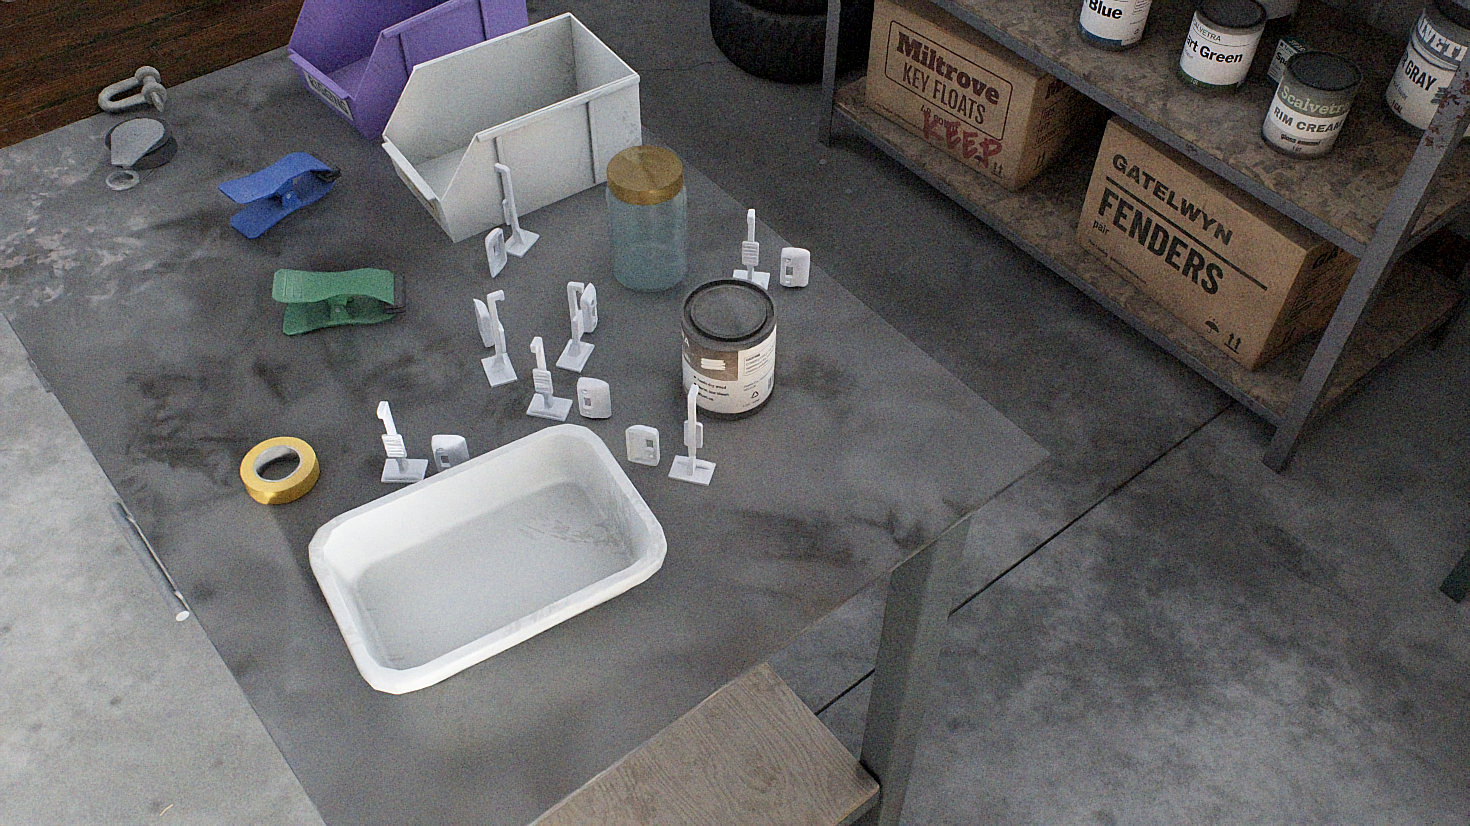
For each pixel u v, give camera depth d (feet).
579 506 3.759
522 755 3.252
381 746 3.265
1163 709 6.432
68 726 6.315
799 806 5.322
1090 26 7.290
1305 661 6.623
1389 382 7.908
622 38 10.283
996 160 8.395
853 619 6.752
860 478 3.848
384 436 3.682
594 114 4.521
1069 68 7.254
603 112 4.540
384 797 3.177
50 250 4.468
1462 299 7.767
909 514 3.762
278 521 3.722
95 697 6.418
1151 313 7.719
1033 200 8.400
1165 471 7.430
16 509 7.169
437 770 3.224
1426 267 8.591
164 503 3.761
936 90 8.448
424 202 4.587
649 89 9.835
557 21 4.746
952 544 4.215
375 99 4.813
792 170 9.209
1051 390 7.836
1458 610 6.838
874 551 3.674
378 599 3.543
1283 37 6.976
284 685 3.376
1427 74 6.608
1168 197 7.315
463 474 3.642
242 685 3.375
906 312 8.269
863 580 3.609
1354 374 7.406
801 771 5.423
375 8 5.138
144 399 4.024
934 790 6.136
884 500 3.795
